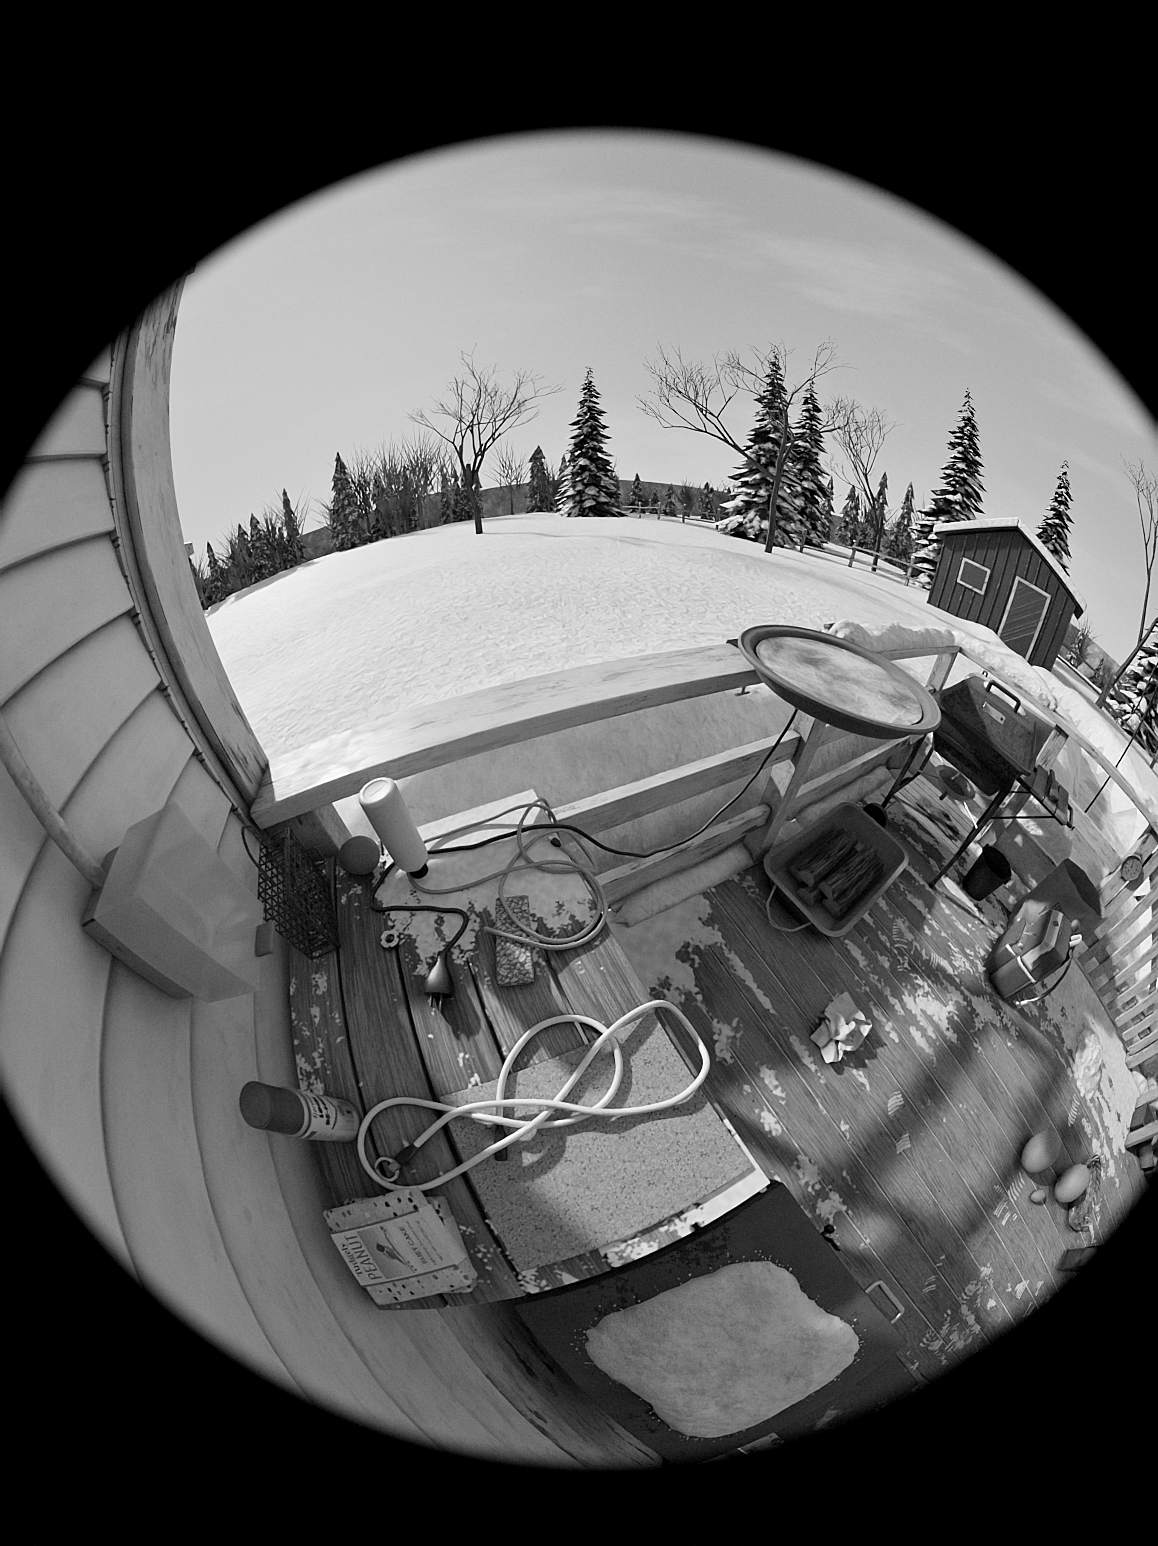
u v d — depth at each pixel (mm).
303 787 442
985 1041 773
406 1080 309
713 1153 261
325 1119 210
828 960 1153
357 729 544
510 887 505
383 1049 330
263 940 228
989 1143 466
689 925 1288
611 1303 197
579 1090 317
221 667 355
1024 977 770
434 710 576
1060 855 1025
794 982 1107
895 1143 625
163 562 184
